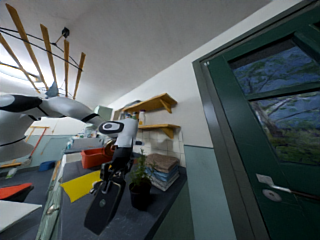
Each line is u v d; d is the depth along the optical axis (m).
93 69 1.130
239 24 0.635
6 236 0.704
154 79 1.227
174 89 0.891
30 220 0.832
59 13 0.597
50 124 2.268
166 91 0.968
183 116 0.721
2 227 0.266
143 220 0.269
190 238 0.415
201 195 0.486
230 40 0.644
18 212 0.316
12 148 0.333
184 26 0.665
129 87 1.577
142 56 0.931
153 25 0.660
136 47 0.832
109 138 1.665
